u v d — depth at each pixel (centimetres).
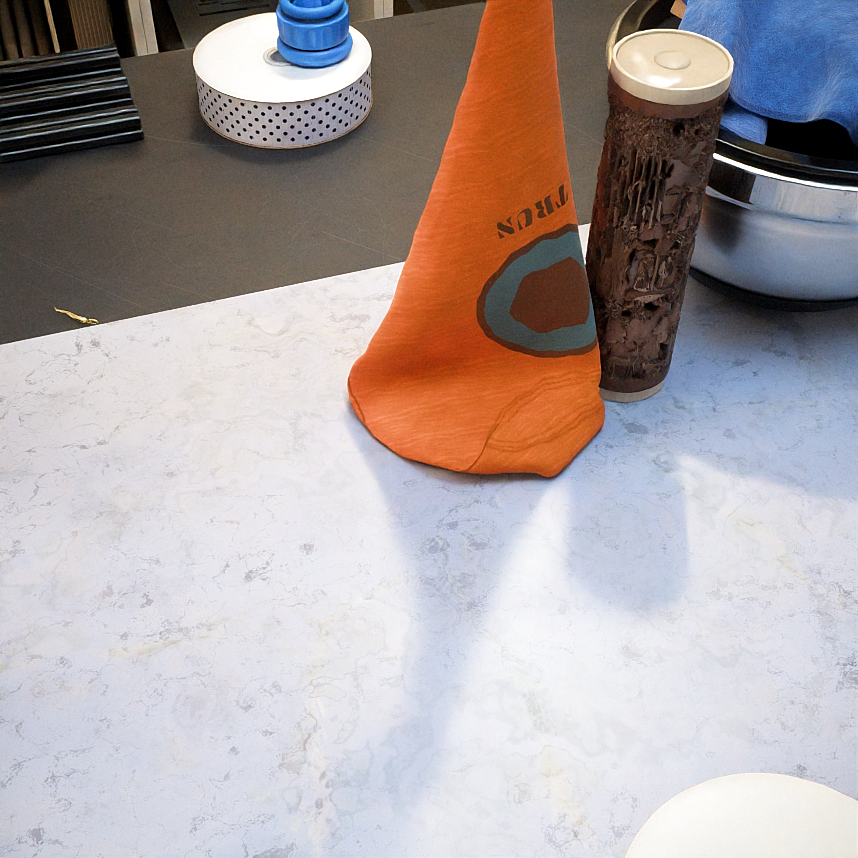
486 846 55.7
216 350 78.6
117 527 68.4
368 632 63.7
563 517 69.3
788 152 68.2
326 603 65.0
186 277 83.9
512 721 60.2
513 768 58.4
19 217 88.4
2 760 58.4
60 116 97.3
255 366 77.6
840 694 61.5
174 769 58.2
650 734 59.8
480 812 56.8
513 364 73.2
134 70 102.9
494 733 59.7
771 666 62.6
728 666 62.5
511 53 59.3
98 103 97.7
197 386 76.3
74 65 100.0
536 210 65.1
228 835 55.9
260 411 74.9
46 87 97.0
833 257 72.9
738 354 78.9
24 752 58.7
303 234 87.4
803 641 63.6
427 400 73.1
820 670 62.4
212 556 67.1
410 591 65.6
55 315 81.0
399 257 85.7
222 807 56.9
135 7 201.6
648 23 80.4
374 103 99.7
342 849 55.5
